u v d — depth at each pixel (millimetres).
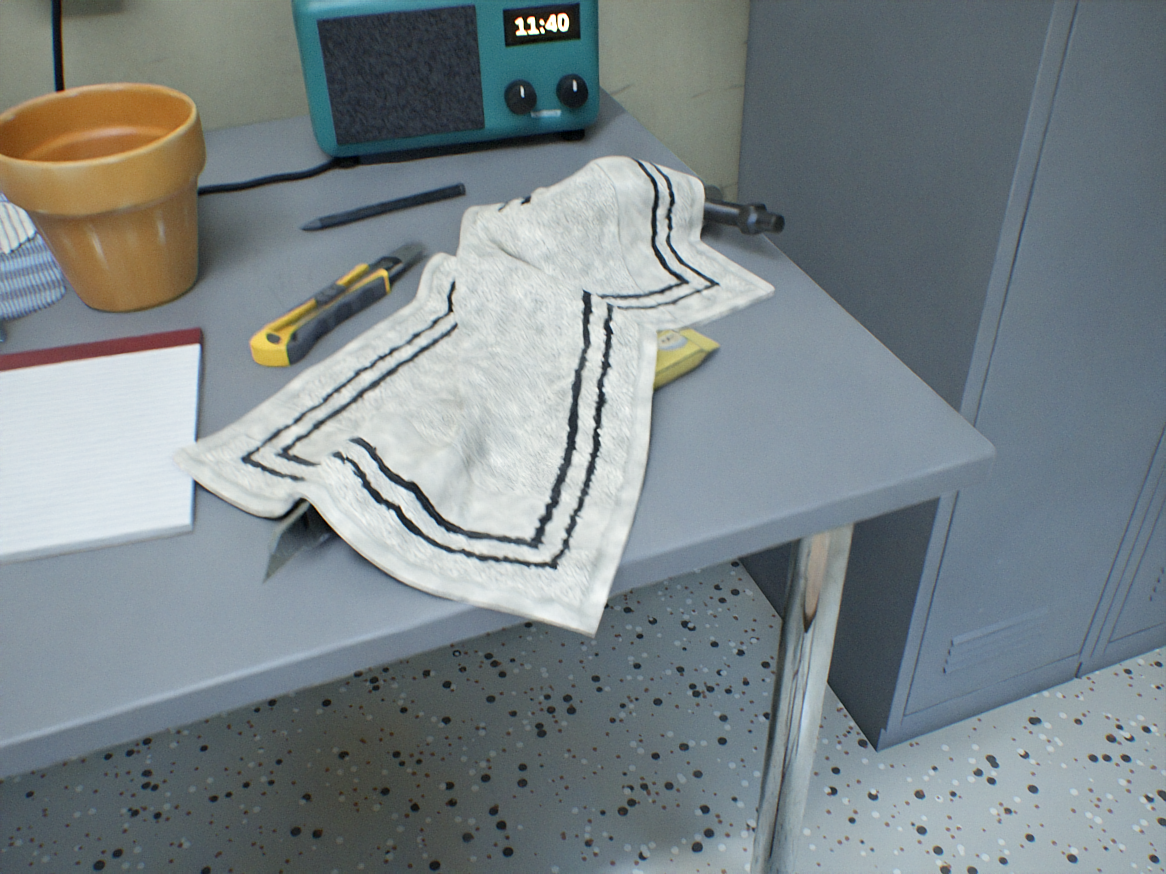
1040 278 981
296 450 692
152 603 601
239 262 887
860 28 1048
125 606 599
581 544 622
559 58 988
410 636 590
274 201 969
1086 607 1344
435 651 1525
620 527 633
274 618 590
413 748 1402
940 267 1022
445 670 1498
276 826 1321
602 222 823
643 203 846
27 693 555
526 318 765
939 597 1215
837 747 1389
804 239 1239
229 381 760
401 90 971
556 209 806
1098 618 1371
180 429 707
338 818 1327
